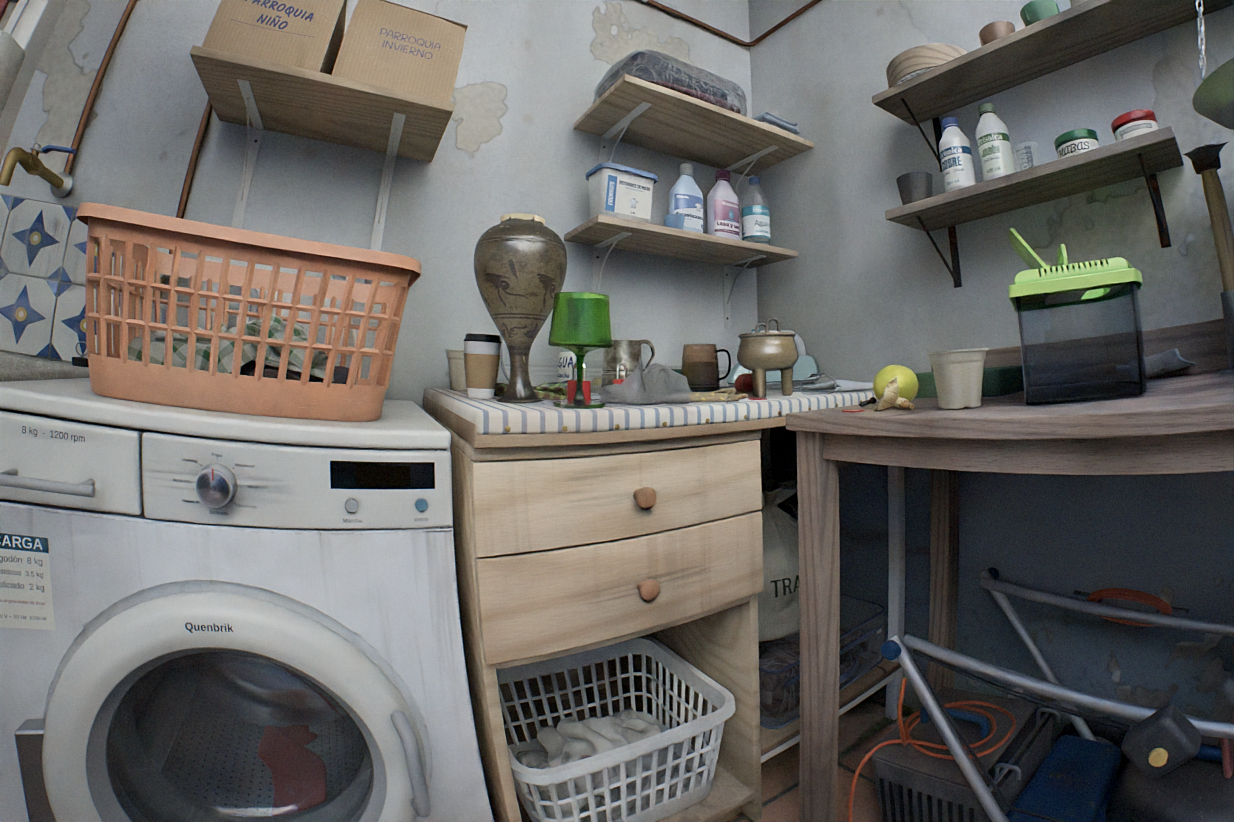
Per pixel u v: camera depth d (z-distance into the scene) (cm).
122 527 27.7
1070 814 42.7
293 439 43.9
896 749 64.9
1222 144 58.0
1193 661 58.2
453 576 51.7
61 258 51.2
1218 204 64.6
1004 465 56.4
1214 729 31.0
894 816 57.3
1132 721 61.9
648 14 164.9
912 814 55.2
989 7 117.4
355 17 79.6
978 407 69.2
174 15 71.9
